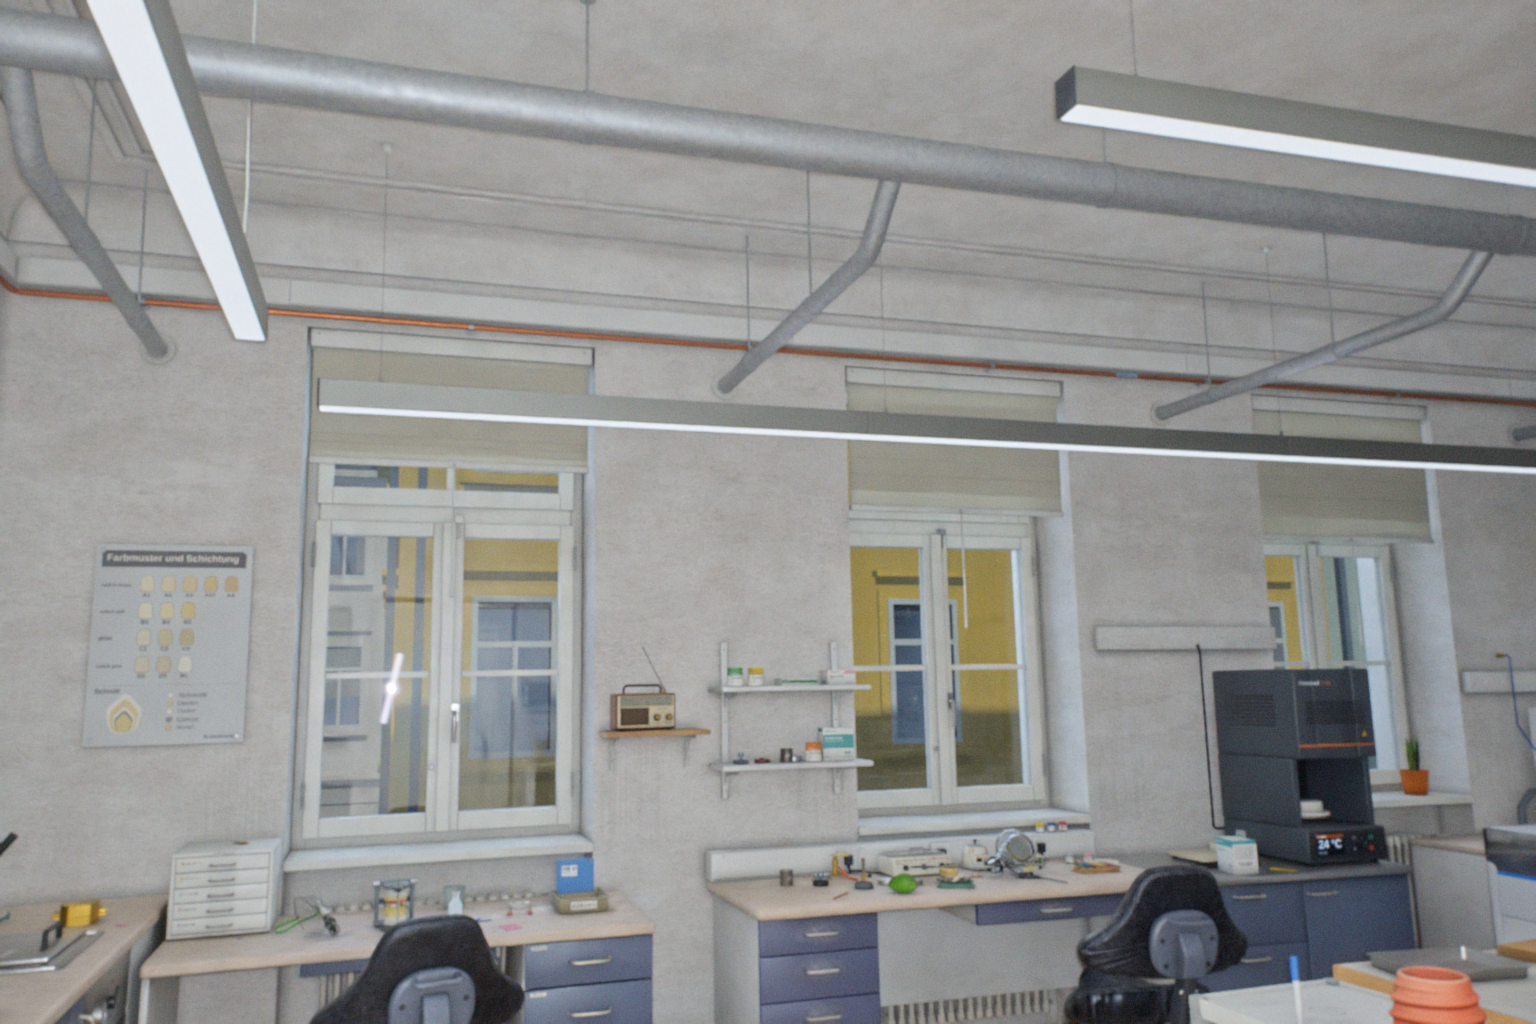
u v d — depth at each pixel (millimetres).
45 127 3689
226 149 3845
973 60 3365
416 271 4556
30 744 3945
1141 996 3655
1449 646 5886
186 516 4192
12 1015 2509
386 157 3913
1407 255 5002
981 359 5239
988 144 3888
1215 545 5522
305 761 4461
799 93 3532
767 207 4365
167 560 4141
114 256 4251
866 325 5136
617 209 4327
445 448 4540
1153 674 5313
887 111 3652
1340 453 4788
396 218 4389
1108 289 5325
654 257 4783
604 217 4433
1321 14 3176
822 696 4817
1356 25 3234
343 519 4644
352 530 4637
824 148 3116
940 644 5323
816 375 5027
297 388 4372
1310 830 4754
